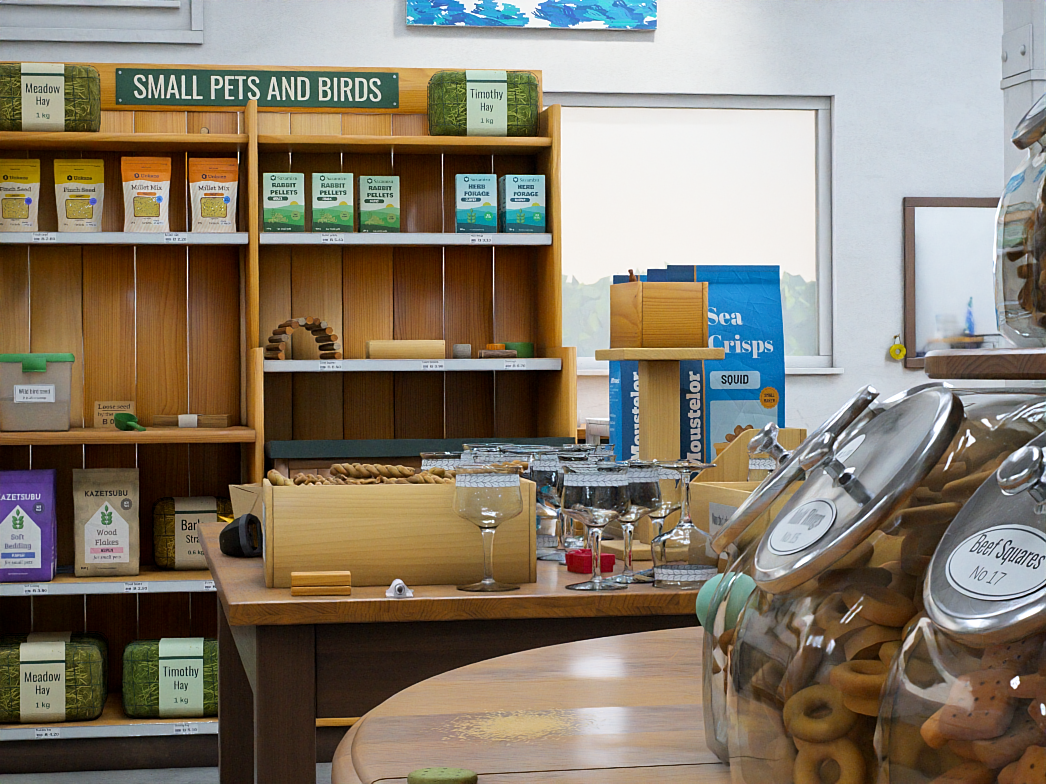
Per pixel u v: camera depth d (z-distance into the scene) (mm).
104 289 6157
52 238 5865
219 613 4190
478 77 6110
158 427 6033
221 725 4191
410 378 6300
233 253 6215
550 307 6137
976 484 1175
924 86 8657
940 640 1070
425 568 2988
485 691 1635
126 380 6169
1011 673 928
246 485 3817
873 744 1108
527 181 6092
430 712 1536
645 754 1361
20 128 5913
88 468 6153
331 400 6263
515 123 6127
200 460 6204
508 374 6347
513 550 3004
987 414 8709
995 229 8697
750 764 1326
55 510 5863
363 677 2854
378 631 2856
